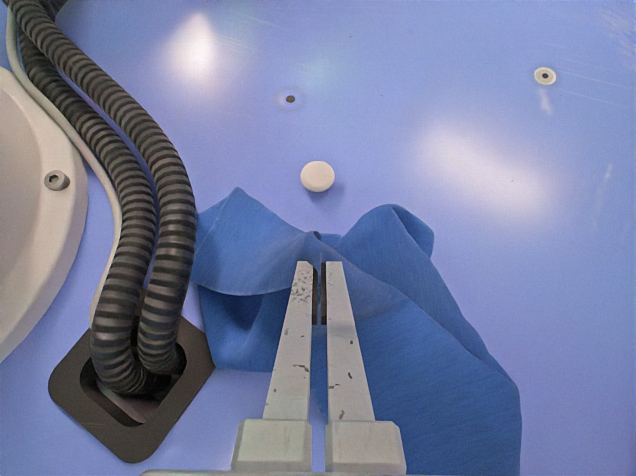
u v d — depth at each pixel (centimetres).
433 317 21.7
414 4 29.6
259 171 25.6
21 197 21.9
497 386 19.4
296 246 16.9
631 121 25.9
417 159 25.5
